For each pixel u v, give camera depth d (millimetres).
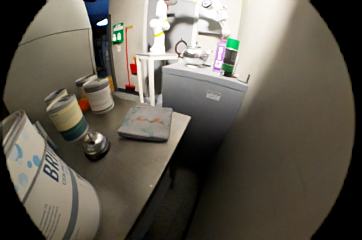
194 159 895
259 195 148
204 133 684
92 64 468
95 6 1611
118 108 392
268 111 224
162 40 942
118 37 1433
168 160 240
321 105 62
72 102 205
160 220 602
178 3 928
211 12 845
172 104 646
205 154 803
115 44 1617
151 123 321
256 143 249
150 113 362
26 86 140
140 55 1006
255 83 347
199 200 653
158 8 696
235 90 458
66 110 187
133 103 430
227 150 513
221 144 700
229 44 374
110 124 315
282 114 162
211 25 954
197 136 723
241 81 458
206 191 589
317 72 64
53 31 159
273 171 141
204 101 557
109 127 304
